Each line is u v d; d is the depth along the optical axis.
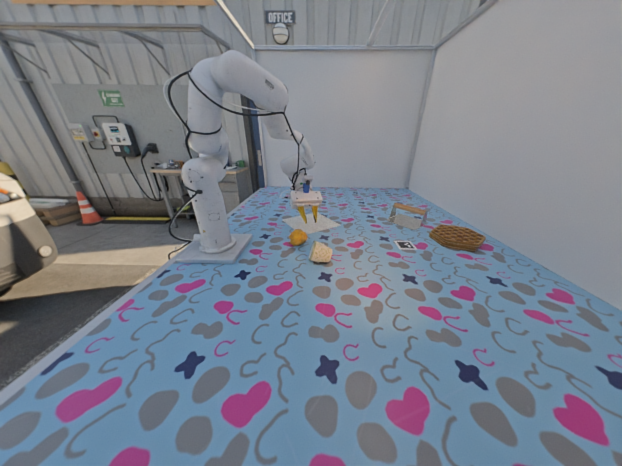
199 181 0.579
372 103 1.436
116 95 2.592
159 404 0.306
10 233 1.402
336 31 2.264
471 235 0.788
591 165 0.542
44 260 1.593
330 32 2.286
